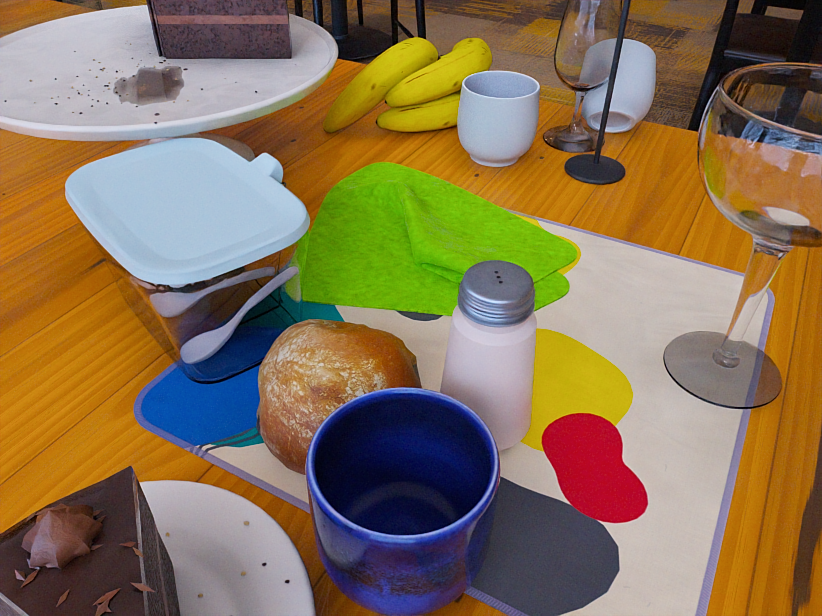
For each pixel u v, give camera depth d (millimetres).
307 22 683
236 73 584
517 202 628
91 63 601
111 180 458
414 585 289
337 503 349
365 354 378
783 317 500
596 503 372
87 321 491
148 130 486
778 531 360
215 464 391
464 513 351
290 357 377
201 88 553
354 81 708
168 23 592
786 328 490
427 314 498
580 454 398
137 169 470
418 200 593
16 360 458
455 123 741
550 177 667
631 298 515
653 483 382
